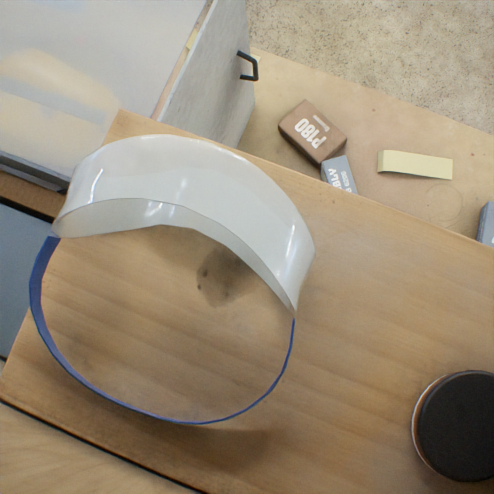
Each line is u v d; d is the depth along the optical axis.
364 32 2.273
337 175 1.174
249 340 0.471
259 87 1.289
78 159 1.226
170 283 0.482
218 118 1.049
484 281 0.470
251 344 0.471
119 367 0.473
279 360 0.468
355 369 0.463
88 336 0.478
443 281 0.472
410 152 1.248
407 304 0.470
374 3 2.293
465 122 2.191
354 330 0.469
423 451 0.423
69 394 0.471
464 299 0.468
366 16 2.284
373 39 2.266
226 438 0.459
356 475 0.449
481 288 0.469
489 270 0.471
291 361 0.467
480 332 0.463
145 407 0.466
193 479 0.455
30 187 0.769
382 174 1.243
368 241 0.480
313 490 0.449
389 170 1.228
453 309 0.467
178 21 2.318
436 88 2.219
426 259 0.475
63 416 0.468
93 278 0.486
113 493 0.351
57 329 0.480
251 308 0.476
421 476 0.446
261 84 1.290
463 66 2.230
